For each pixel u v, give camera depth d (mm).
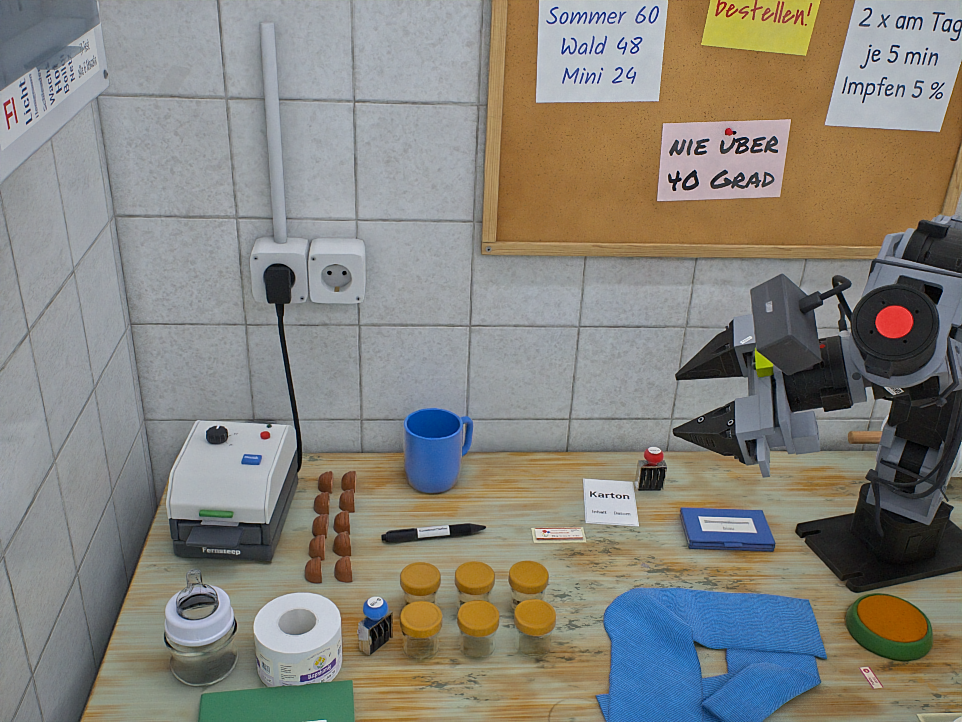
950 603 1197
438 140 1221
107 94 1167
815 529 1295
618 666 1078
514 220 1267
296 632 1074
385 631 1087
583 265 1316
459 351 1366
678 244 1296
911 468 1171
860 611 1145
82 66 820
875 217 1301
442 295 1323
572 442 1453
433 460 1310
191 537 1157
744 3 1157
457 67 1180
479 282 1318
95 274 1165
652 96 1202
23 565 948
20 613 942
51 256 1020
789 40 1181
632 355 1389
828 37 1183
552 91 1190
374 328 1340
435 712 1017
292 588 1170
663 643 1108
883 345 747
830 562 1239
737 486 1391
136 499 1345
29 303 961
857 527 1281
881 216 1301
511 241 1281
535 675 1067
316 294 1255
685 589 1191
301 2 1132
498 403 1411
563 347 1375
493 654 1091
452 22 1155
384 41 1160
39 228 987
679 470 1419
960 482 1423
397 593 1170
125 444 1291
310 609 1058
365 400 1393
